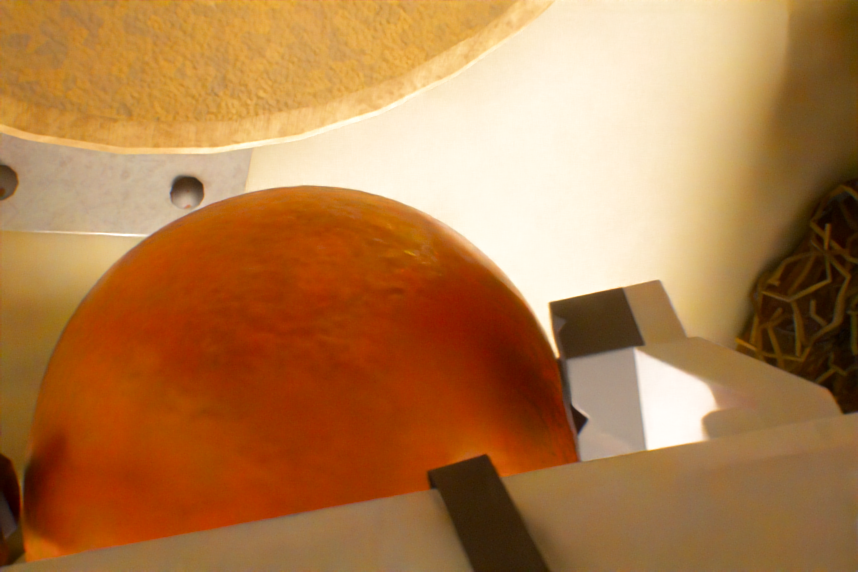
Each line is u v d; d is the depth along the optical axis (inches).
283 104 16.27
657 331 6.25
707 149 21.13
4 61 14.61
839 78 21.73
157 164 16.99
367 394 6.22
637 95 20.10
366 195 7.43
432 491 4.96
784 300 22.46
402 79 16.92
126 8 14.95
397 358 6.36
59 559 4.99
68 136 15.35
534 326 7.34
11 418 17.82
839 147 22.37
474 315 6.80
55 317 17.49
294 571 4.64
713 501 4.58
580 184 20.33
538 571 4.23
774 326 22.84
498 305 7.05
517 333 7.02
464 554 4.57
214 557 4.78
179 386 6.27
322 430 6.11
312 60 16.19
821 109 21.84
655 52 19.91
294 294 6.48
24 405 17.82
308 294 6.49
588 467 4.91
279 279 6.56
